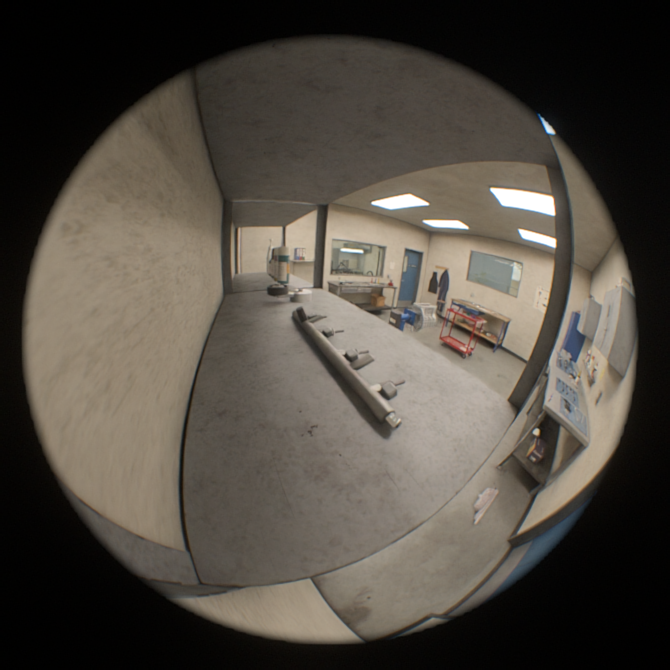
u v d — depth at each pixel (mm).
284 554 70
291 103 107
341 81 62
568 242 80
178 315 211
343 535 90
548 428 1085
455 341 3781
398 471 144
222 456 143
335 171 375
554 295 132
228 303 617
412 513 102
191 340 264
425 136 155
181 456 134
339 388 259
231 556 57
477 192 1589
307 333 401
